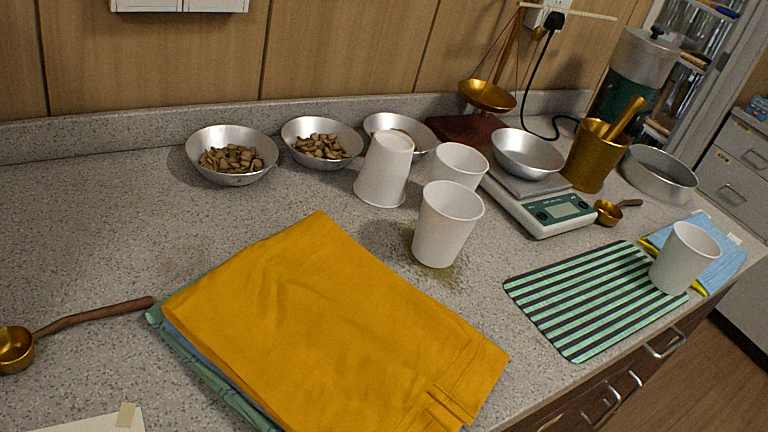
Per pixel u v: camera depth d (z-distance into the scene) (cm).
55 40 56.0
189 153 67.2
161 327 46.8
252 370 43.2
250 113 75.8
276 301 49.8
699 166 200.0
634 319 65.5
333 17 74.8
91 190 60.7
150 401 41.8
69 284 48.9
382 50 83.6
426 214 60.7
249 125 77.1
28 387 39.4
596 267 72.9
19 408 37.7
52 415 38.2
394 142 71.1
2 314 44.0
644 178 96.8
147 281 52.0
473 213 63.9
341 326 48.2
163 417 41.0
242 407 41.6
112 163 65.8
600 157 86.3
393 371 45.3
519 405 50.8
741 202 187.2
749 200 184.4
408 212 73.1
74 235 54.2
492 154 84.8
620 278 72.2
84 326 45.7
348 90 85.2
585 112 130.0
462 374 50.6
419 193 77.7
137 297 50.0
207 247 58.1
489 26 92.6
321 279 54.5
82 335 44.9
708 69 192.3
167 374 44.2
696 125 195.1
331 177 75.5
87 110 63.7
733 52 177.1
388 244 66.4
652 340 79.6
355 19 77.0
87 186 61.1
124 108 66.4
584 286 68.7
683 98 232.6
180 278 53.5
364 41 80.5
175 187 65.1
